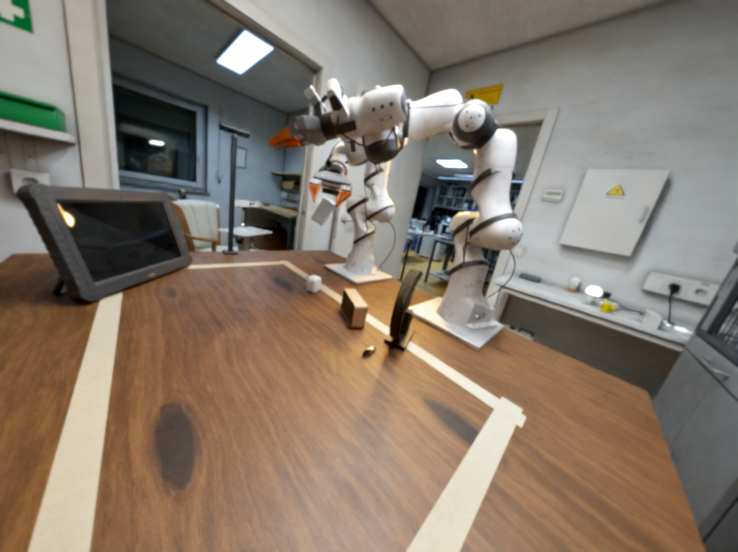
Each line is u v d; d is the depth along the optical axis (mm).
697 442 737
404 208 2442
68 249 539
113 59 2741
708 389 782
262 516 258
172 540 230
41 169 905
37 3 802
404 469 331
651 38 1340
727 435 647
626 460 409
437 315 841
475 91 2014
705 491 643
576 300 1373
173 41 2581
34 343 430
